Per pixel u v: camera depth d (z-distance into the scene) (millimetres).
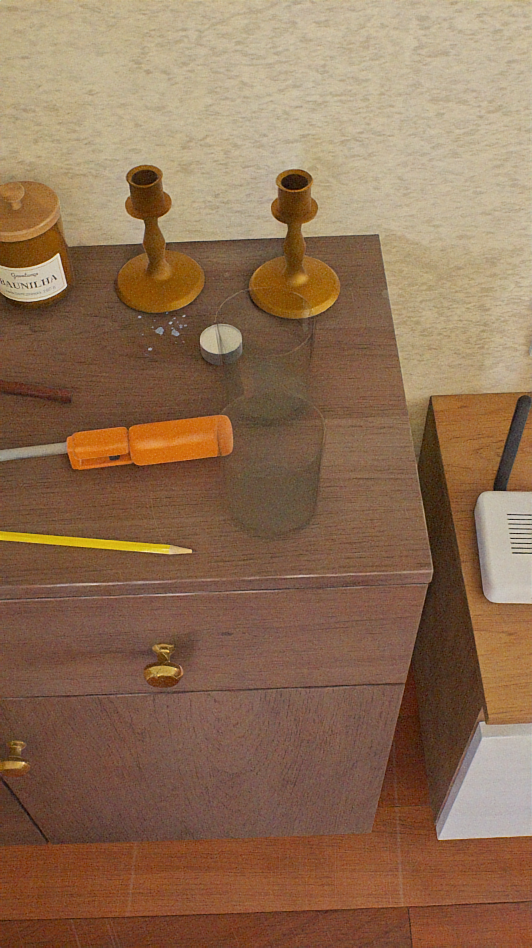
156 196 816
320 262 910
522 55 800
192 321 877
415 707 1482
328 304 879
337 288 890
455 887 1317
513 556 964
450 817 1143
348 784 1087
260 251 935
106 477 769
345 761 1026
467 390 1144
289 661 823
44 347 862
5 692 858
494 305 1033
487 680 919
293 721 931
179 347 857
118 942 1285
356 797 1126
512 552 966
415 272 992
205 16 765
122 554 724
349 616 760
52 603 729
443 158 880
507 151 876
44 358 853
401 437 786
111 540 732
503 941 1272
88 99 822
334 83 816
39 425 805
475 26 778
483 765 999
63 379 837
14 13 758
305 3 759
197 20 768
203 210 921
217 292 900
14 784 1057
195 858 1351
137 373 839
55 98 820
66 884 1333
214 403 815
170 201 835
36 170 878
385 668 840
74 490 762
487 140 866
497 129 857
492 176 898
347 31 779
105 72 802
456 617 1034
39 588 711
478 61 803
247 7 760
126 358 850
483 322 1053
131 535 734
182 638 782
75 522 743
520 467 1076
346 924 1292
